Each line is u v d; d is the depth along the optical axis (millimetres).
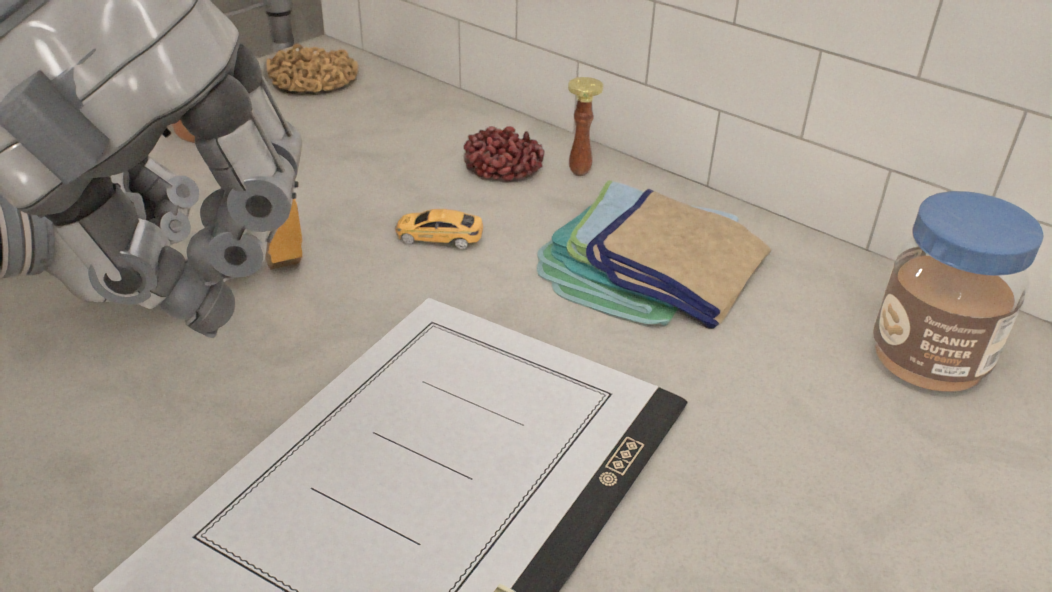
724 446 588
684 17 774
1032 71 622
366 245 755
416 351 643
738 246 732
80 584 498
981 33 632
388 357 637
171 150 870
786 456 582
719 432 598
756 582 508
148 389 617
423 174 846
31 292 696
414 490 544
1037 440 598
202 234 367
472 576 497
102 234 367
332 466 558
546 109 922
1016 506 555
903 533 537
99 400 608
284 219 356
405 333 658
